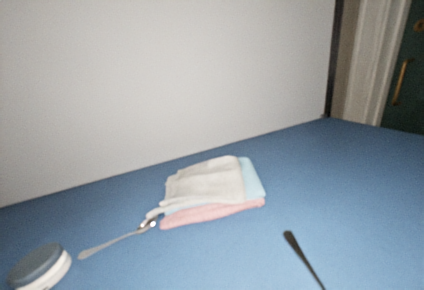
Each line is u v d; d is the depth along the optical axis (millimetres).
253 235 275
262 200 323
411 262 203
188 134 597
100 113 499
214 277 229
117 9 423
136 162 585
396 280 191
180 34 479
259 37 539
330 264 217
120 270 263
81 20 413
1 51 396
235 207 325
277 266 227
